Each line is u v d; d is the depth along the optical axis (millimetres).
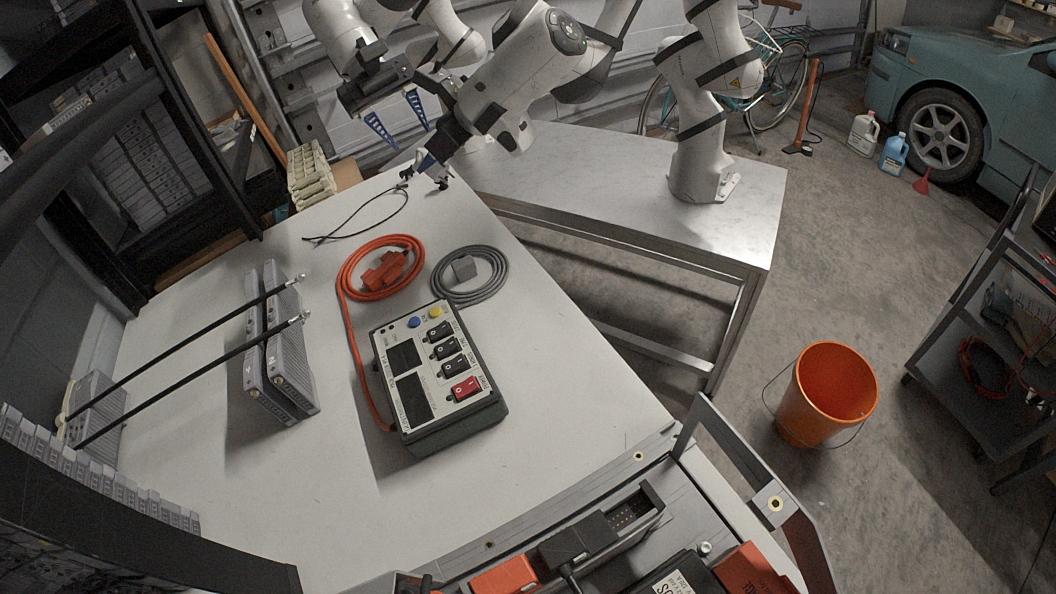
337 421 524
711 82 734
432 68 531
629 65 2043
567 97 559
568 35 421
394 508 435
